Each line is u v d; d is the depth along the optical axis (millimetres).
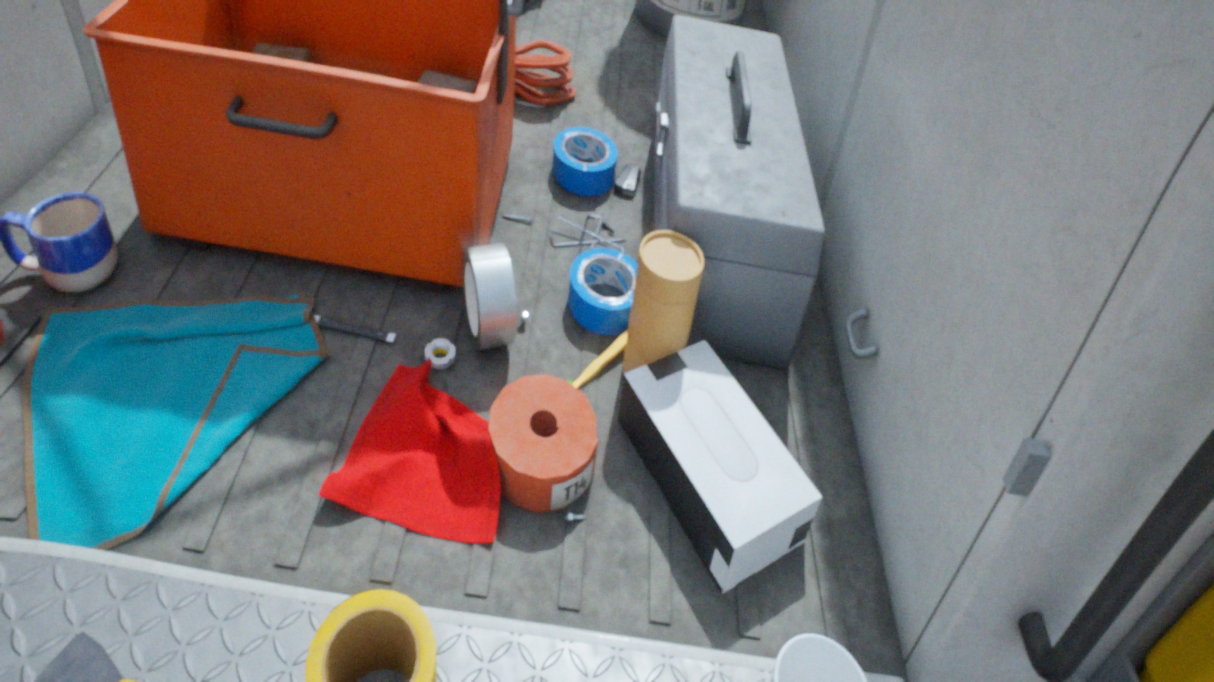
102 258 933
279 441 850
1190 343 520
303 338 950
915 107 912
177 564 737
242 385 888
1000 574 666
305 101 890
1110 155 546
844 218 1127
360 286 1030
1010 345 660
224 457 822
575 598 781
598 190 1251
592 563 813
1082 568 658
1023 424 629
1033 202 644
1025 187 659
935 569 753
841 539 887
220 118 905
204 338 922
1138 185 513
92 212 958
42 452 785
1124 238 524
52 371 856
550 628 715
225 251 1032
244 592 686
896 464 866
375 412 889
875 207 1009
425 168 931
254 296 974
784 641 791
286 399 889
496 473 829
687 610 796
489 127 993
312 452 848
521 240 1150
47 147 1091
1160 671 679
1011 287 667
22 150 1048
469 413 916
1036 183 642
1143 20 523
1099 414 560
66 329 898
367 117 898
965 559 704
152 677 624
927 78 886
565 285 1099
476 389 944
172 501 774
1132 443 574
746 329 1020
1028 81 668
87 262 917
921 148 884
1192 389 543
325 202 964
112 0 1199
